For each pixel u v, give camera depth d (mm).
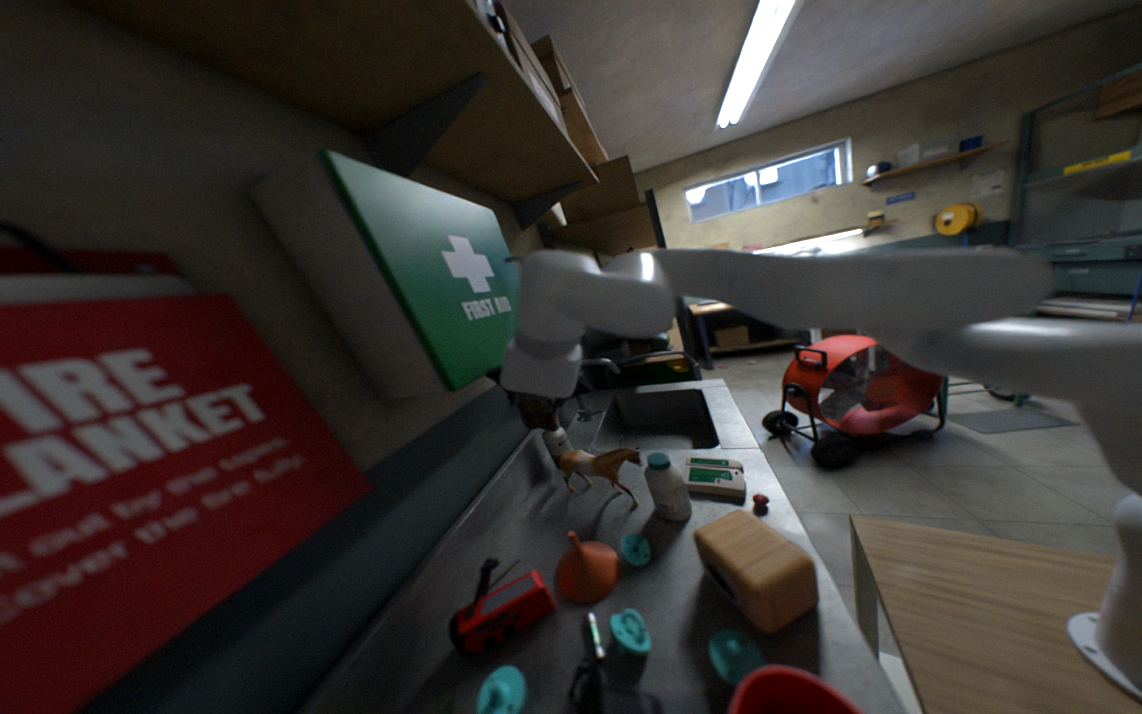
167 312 231
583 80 1585
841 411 1583
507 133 586
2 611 157
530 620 401
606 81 1632
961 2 1607
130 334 214
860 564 611
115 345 207
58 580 171
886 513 1180
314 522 284
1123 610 322
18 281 186
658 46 1460
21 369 176
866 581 623
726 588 359
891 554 513
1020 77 2245
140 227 264
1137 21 2023
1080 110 2234
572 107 1068
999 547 489
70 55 251
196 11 280
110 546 188
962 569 470
